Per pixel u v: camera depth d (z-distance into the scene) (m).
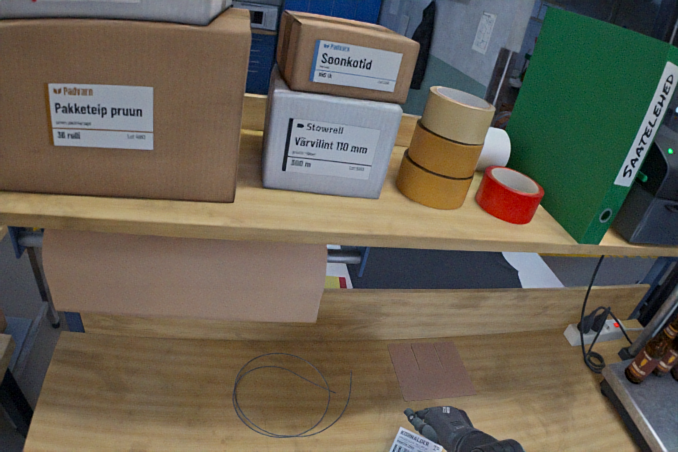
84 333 0.830
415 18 3.920
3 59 0.324
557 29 0.615
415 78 3.699
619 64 0.493
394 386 0.900
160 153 0.425
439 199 0.561
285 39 0.489
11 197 0.400
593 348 1.114
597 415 0.897
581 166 0.574
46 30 0.323
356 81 0.470
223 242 0.550
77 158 0.405
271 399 0.813
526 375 0.988
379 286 1.339
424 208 0.566
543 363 1.033
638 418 0.811
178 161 0.435
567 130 0.603
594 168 0.548
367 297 0.921
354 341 0.995
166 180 0.444
